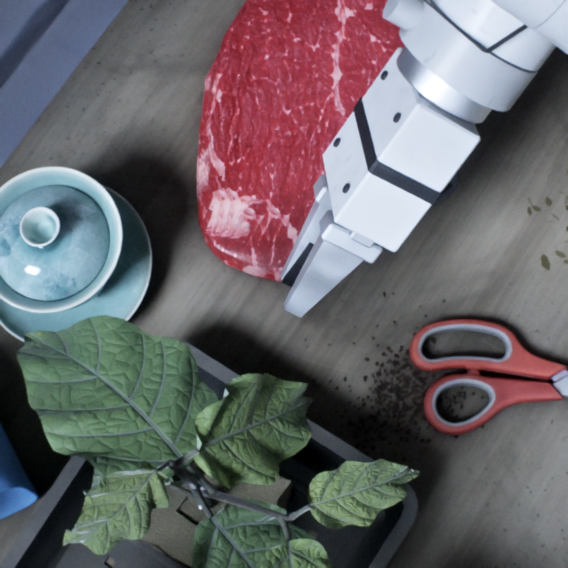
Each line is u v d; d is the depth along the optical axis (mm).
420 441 858
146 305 886
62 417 670
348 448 813
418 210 731
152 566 840
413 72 709
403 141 707
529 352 861
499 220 895
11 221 816
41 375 693
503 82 694
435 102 707
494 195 899
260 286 887
